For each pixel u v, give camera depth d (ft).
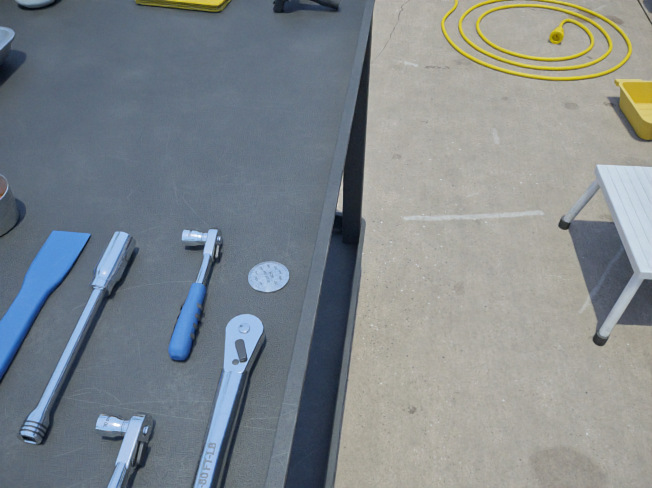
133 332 1.635
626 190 4.866
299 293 1.734
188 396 1.496
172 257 1.836
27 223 1.945
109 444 1.404
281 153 2.212
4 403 1.480
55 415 1.457
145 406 1.476
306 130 2.317
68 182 2.095
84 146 2.246
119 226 1.935
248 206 2.003
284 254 1.845
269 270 1.786
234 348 1.508
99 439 1.413
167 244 1.876
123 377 1.534
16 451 1.390
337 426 3.516
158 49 2.789
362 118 3.948
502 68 7.809
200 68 2.661
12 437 1.415
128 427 1.352
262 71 2.640
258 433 1.425
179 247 1.867
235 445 1.404
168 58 2.727
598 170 5.075
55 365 1.559
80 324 1.589
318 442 3.624
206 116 2.387
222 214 1.975
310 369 3.992
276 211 1.985
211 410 1.395
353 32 2.908
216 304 1.705
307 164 2.165
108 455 1.385
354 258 4.715
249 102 2.460
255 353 1.521
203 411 1.466
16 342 1.577
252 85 2.556
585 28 8.667
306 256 1.839
